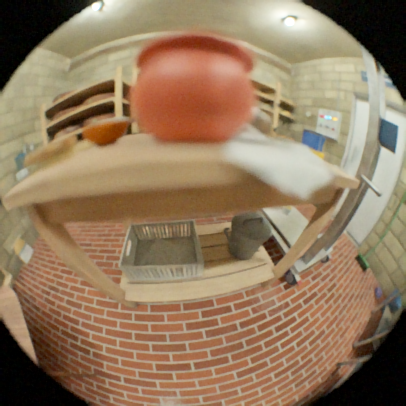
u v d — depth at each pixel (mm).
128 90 1242
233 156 115
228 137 158
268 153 140
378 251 427
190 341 443
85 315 408
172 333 477
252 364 284
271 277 610
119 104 930
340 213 426
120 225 1175
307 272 767
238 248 680
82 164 99
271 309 581
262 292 697
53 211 151
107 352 259
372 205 644
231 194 209
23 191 68
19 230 429
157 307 606
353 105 486
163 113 107
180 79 79
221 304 649
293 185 129
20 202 71
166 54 70
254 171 134
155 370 251
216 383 199
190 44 60
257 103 287
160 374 233
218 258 737
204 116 111
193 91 88
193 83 82
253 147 174
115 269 777
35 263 488
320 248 554
